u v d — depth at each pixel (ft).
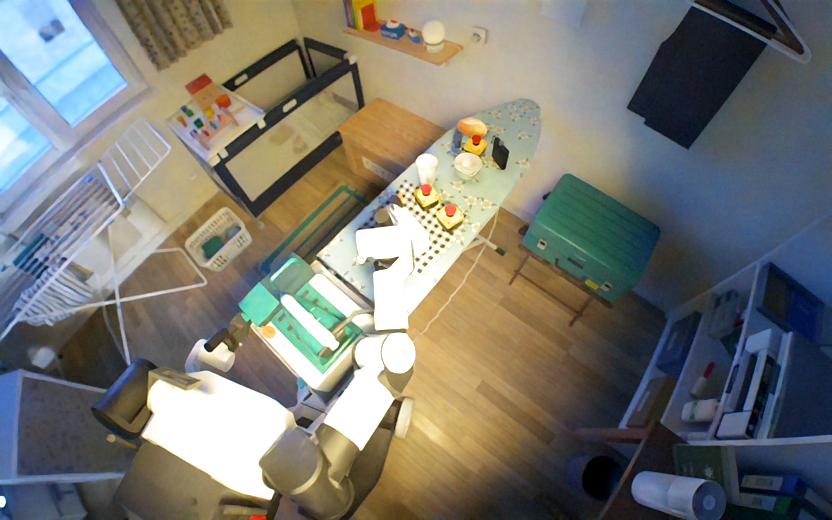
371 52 6.534
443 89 6.053
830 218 2.622
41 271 4.610
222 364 3.022
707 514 1.872
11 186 4.343
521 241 7.026
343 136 7.129
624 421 4.901
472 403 5.580
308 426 3.373
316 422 3.217
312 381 2.710
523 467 4.994
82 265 4.586
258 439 1.717
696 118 3.077
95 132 5.167
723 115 3.068
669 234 4.797
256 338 6.389
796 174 2.778
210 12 5.225
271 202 7.361
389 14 5.441
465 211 3.949
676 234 4.693
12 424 3.025
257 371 6.070
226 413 1.784
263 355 6.217
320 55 7.560
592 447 5.017
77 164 5.136
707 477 2.336
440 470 5.087
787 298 3.405
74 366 6.213
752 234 3.676
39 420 3.443
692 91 2.917
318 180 8.225
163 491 1.459
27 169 4.474
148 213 6.744
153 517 1.360
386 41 5.192
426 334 6.234
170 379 1.520
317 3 6.341
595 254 4.280
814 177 2.622
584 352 5.820
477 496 4.839
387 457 5.242
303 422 3.439
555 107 4.738
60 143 4.788
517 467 5.004
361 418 1.859
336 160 8.507
